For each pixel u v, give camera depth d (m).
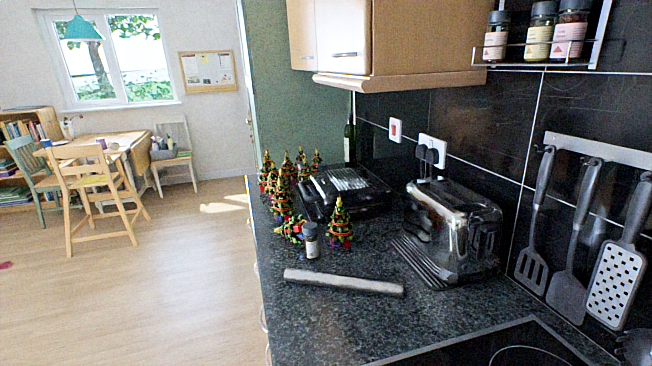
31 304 2.196
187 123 4.132
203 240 2.903
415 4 0.698
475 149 0.874
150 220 3.318
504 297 0.762
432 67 0.759
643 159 0.507
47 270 2.564
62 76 3.678
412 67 0.745
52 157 2.529
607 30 0.534
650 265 0.523
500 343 0.637
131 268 2.543
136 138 3.482
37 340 1.899
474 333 0.661
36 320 2.052
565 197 0.646
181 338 1.869
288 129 1.691
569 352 0.611
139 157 3.381
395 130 1.282
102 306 2.149
